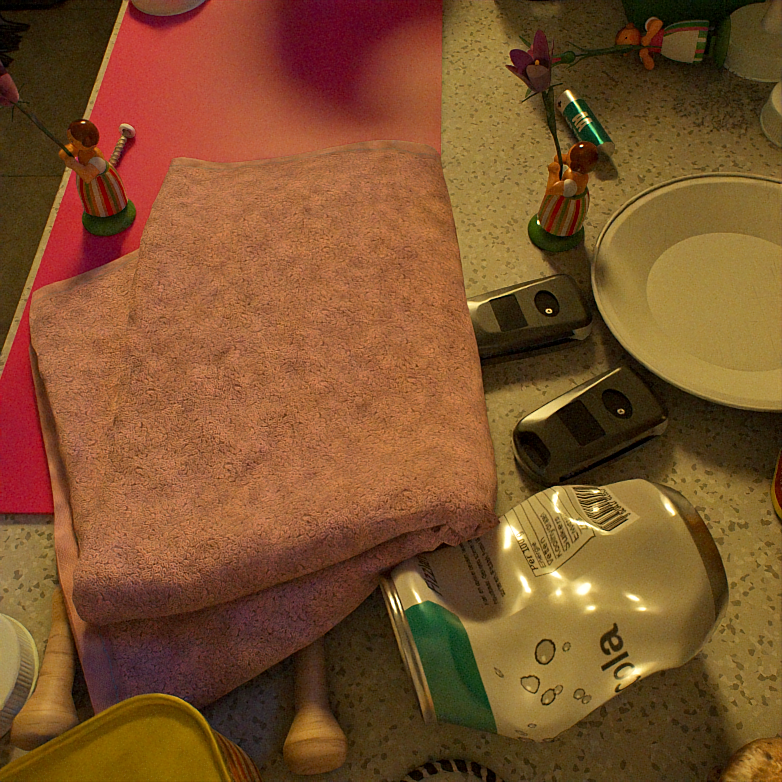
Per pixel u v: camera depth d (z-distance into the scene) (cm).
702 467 35.4
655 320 39.0
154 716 23.5
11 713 30.9
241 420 33.9
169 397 34.7
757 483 34.9
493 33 52.0
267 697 31.3
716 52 47.3
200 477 32.5
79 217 44.9
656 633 27.1
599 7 52.8
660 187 41.7
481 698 26.5
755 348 37.8
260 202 40.6
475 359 35.8
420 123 47.5
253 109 48.9
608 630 27.3
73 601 30.0
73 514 33.7
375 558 29.2
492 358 38.2
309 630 29.3
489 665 27.1
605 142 44.3
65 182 46.9
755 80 48.3
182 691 30.1
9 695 30.5
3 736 31.1
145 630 32.0
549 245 42.0
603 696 26.4
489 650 27.3
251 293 37.4
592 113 45.8
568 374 38.3
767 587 32.6
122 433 34.1
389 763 29.9
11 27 206.4
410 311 36.6
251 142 47.4
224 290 37.6
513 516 31.2
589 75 49.4
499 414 37.3
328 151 44.0
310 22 53.1
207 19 53.8
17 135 184.9
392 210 40.1
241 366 35.3
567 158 38.1
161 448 33.5
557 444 34.6
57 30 204.8
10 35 203.7
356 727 30.6
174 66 51.4
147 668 31.0
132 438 33.9
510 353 38.3
